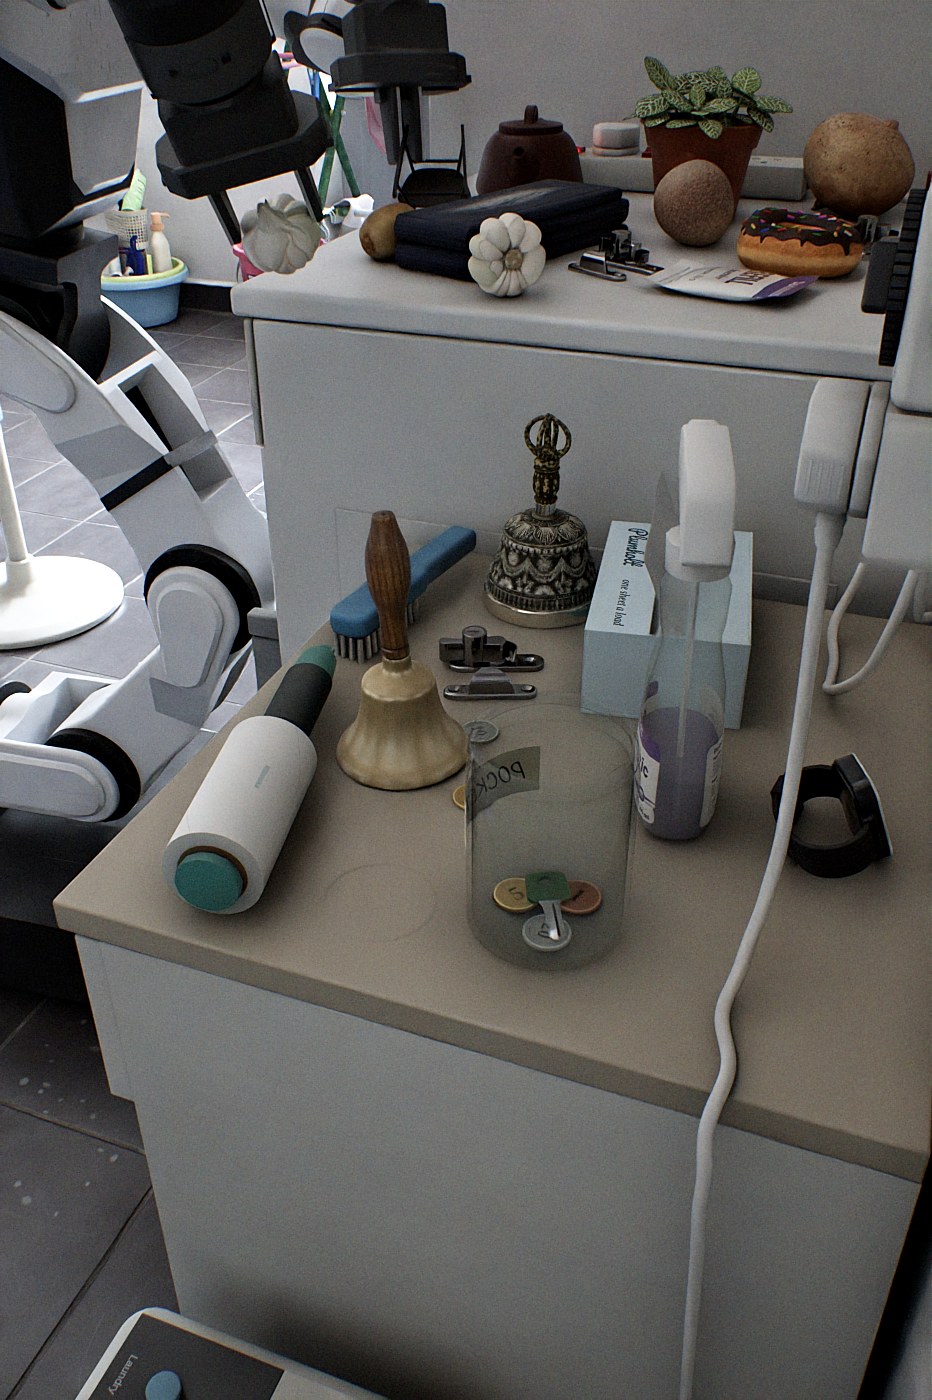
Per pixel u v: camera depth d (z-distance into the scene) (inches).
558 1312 25.78
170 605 54.40
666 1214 22.90
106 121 47.43
